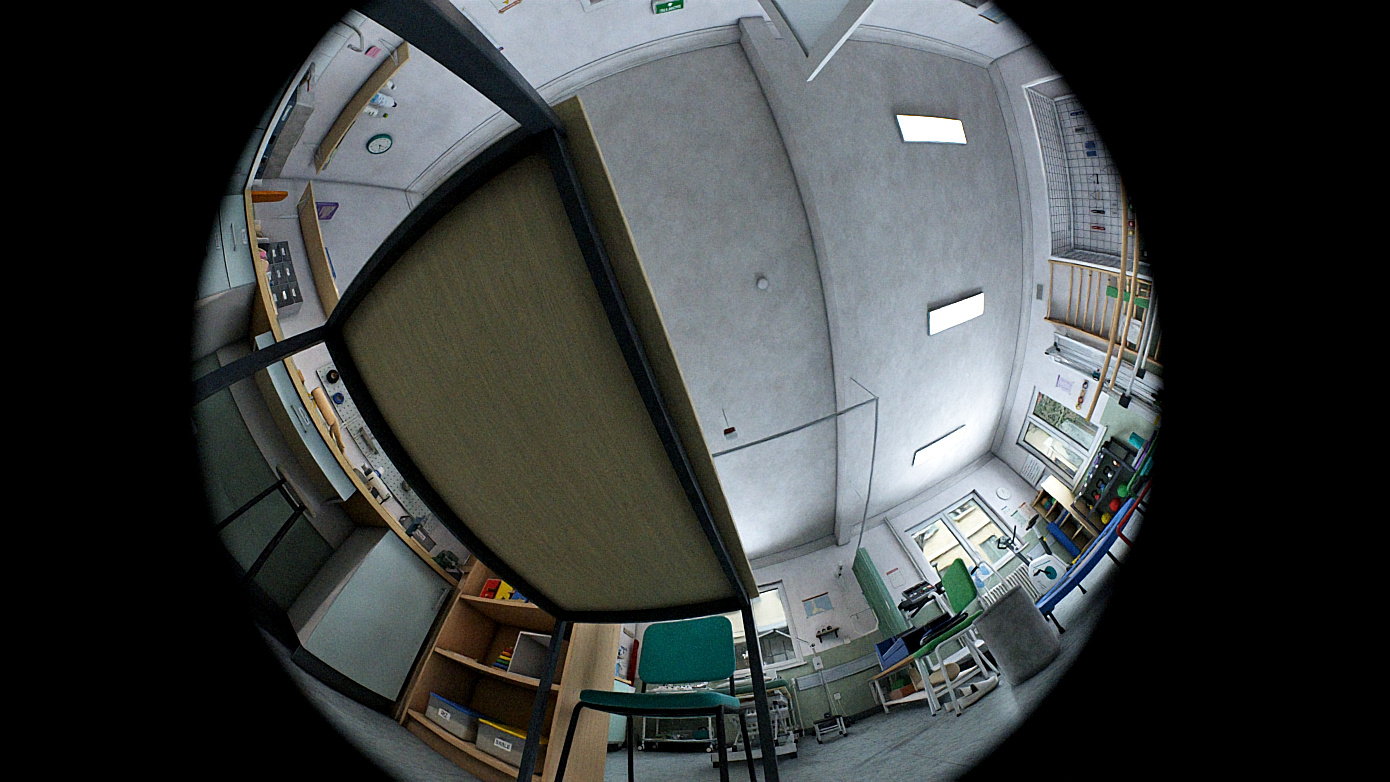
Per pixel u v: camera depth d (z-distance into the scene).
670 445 0.381
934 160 1.680
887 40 1.121
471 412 0.411
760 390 2.759
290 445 0.579
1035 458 2.254
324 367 0.948
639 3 0.890
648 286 0.336
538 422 0.416
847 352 2.358
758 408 2.843
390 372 0.379
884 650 1.437
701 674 0.706
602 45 1.237
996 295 2.206
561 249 0.313
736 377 2.701
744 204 2.061
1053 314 1.690
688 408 0.404
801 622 2.864
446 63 0.077
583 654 0.732
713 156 1.895
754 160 1.897
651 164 1.927
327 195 0.868
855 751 0.498
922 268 2.185
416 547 0.906
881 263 2.204
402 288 0.319
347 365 0.352
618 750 1.376
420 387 0.392
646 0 0.872
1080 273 1.065
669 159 1.910
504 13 0.621
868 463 3.221
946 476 3.494
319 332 0.285
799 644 2.636
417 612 0.734
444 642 0.737
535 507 0.502
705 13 1.077
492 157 0.226
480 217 0.289
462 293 0.330
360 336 0.347
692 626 0.931
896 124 1.589
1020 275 2.039
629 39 1.248
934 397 2.819
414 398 0.402
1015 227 1.784
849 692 1.720
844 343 2.323
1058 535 1.351
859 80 1.439
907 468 3.318
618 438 0.426
